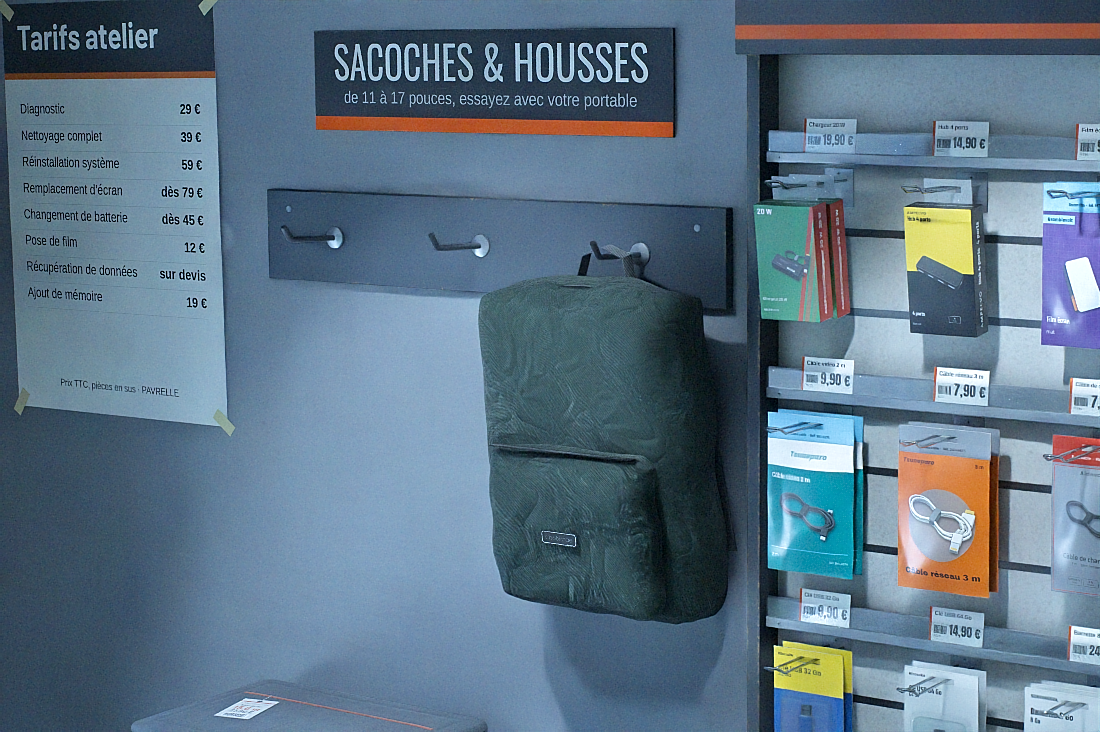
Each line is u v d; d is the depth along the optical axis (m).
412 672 3.311
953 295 2.666
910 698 2.764
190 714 3.213
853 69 2.787
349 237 3.262
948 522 2.698
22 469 3.712
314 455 3.367
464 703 3.265
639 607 2.863
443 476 3.240
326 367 3.336
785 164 2.853
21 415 3.699
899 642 2.803
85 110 3.542
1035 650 2.711
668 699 3.074
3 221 3.672
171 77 3.436
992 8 2.607
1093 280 2.569
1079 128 2.610
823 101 2.814
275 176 3.349
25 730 3.779
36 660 3.745
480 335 2.948
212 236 3.425
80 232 3.574
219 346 3.443
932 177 2.746
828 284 2.733
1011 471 2.732
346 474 3.338
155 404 3.529
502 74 3.100
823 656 2.821
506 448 2.951
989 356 2.731
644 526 2.846
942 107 2.728
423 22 3.171
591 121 3.030
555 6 3.049
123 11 3.475
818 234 2.707
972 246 2.639
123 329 3.547
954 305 2.669
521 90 3.086
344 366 3.317
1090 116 2.629
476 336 3.181
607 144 3.029
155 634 3.588
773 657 2.930
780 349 2.886
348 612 3.365
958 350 2.752
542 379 2.904
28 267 3.648
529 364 2.914
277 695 3.300
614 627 3.109
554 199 3.085
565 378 2.884
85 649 3.678
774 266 2.740
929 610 2.812
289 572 3.420
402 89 3.195
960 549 2.697
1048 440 2.702
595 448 2.886
